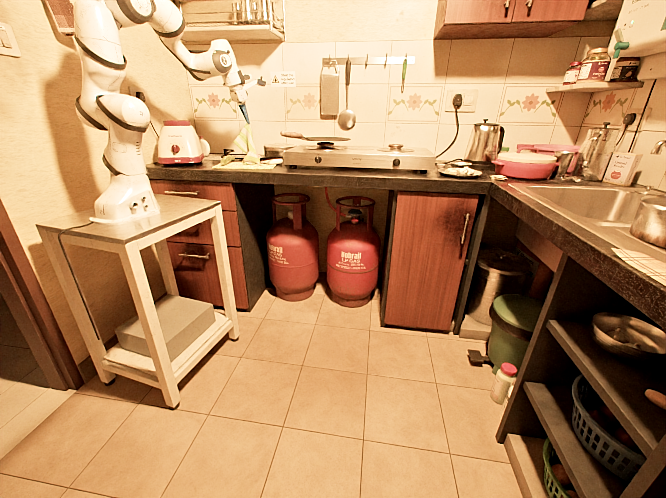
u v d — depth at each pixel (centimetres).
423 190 127.9
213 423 112.6
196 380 130.4
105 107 90.4
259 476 96.4
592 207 115.0
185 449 103.8
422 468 99.1
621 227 75.6
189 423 112.5
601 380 64.8
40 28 102.3
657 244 64.1
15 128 97.4
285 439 107.4
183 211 111.5
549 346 87.5
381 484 94.7
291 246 166.1
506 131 165.3
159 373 109.5
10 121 96.0
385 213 195.2
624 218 109.8
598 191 112.8
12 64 95.4
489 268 147.3
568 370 89.9
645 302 50.4
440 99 164.0
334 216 201.6
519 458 96.6
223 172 138.7
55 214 111.6
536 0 119.4
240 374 133.7
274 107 179.1
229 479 95.5
